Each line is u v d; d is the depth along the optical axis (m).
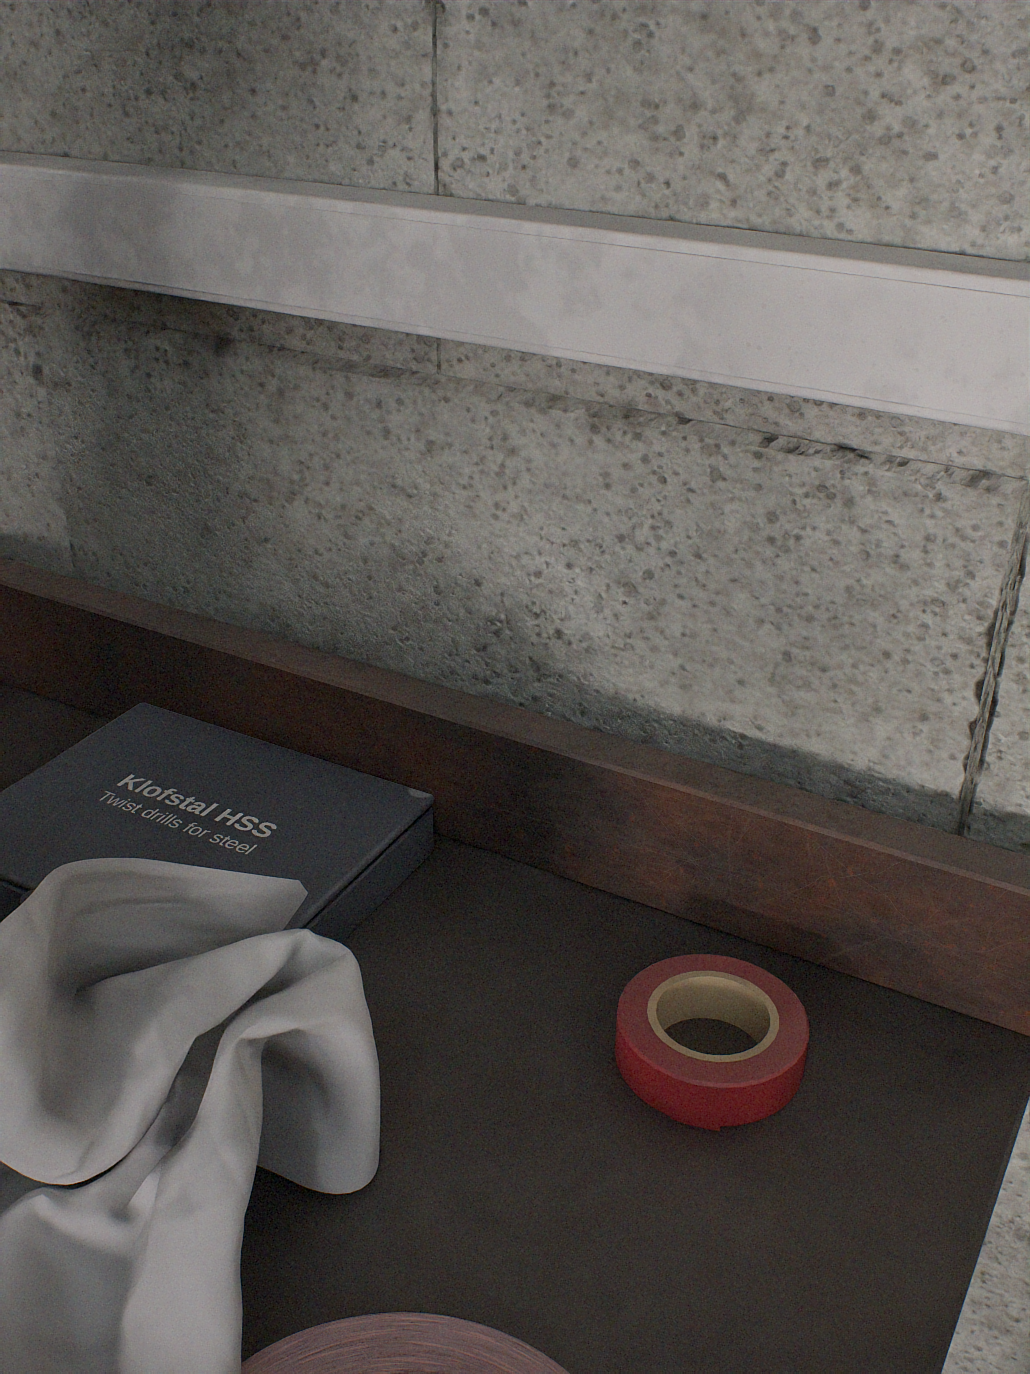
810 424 0.470
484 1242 0.399
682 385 0.488
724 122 0.441
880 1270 0.391
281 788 0.557
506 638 0.576
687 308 0.441
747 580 0.507
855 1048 0.469
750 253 0.424
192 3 0.521
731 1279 0.388
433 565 0.579
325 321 0.553
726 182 0.449
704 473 0.497
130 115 0.558
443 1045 0.469
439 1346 0.359
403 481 0.568
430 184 0.503
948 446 0.450
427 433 0.551
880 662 0.494
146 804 0.546
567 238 0.453
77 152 0.580
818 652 0.505
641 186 0.464
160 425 0.623
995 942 0.463
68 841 0.524
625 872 0.533
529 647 0.572
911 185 0.421
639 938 0.520
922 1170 0.423
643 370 0.460
